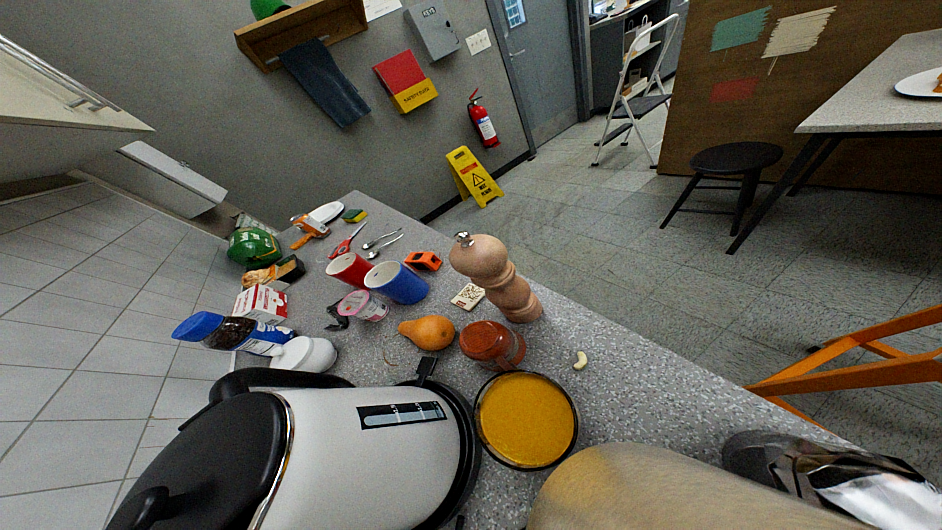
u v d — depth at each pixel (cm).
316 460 14.8
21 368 32.3
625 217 158.5
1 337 33.6
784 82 103.4
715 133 133.5
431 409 25.8
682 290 113.7
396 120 181.7
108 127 54.5
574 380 28.8
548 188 214.9
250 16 121.5
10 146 40.8
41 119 37.5
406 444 20.4
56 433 29.6
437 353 38.0
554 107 261.7
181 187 94.8
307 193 176.9
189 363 48.1
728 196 141.7
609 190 183.5
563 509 5.5
